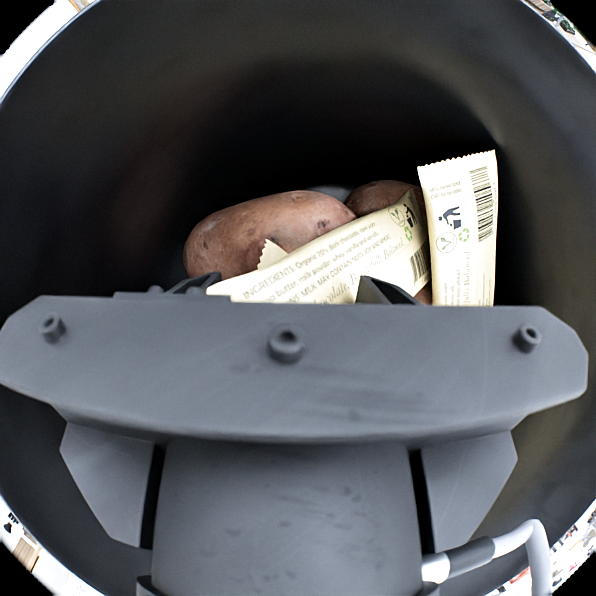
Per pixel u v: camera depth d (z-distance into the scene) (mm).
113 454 52
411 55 95
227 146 141
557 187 121
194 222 181
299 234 139
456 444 58
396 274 150
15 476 51
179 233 171
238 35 72
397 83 118
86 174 77
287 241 139
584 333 137
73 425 54
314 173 237
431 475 53
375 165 221
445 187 136
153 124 88
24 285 69
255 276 100
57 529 57
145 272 152
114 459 51
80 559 57
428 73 105
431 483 51
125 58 54
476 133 136
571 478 109
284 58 93
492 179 139
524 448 163
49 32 636
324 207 143
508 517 133
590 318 131
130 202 111
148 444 55
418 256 169
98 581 54
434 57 92
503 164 145
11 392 63
